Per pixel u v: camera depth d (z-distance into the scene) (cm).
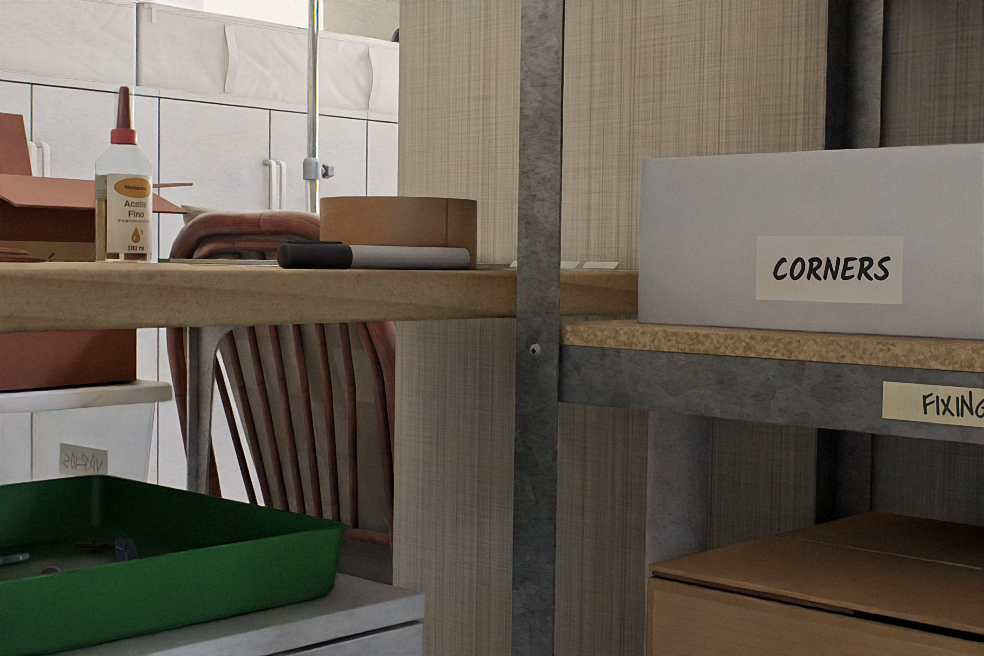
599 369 82.6
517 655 86.9
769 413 75.0
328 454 181.6
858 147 112.3
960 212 74.0
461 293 89.6
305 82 342.5
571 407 133.7
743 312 83.0
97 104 299.7
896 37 110.7
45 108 291.1
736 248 83.2
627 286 101.9
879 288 77.1
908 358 69.6
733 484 121.8
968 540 93.8
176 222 315.1
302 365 181.5
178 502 100.1
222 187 323.6
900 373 69.9
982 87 106.1
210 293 75.8
